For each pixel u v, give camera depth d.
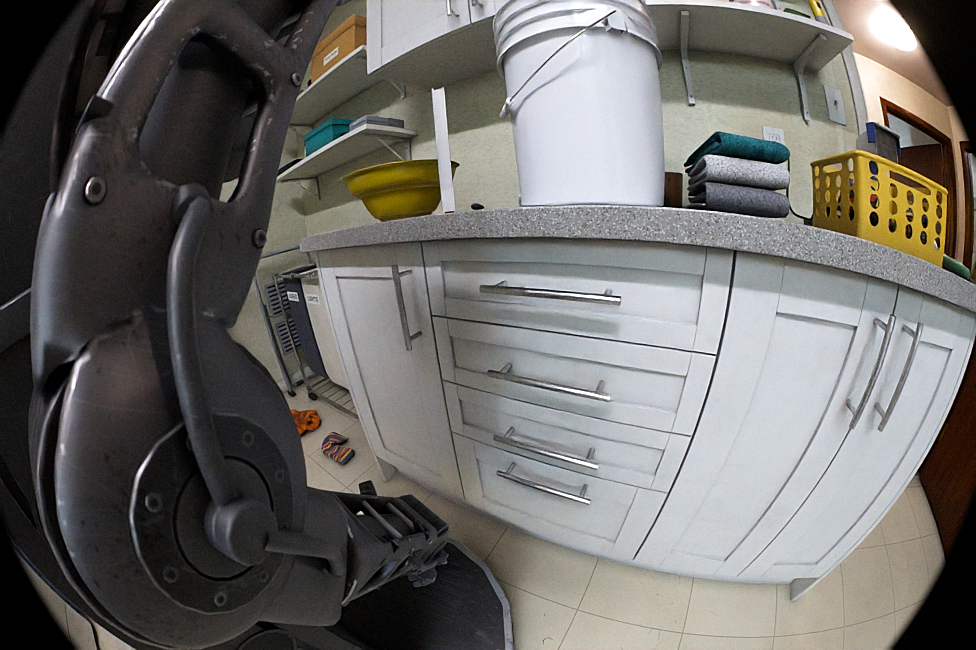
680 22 0.376
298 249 1.680
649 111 0.334
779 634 0.234
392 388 0.760
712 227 0.258
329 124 0.942
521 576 0.670
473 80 0.860
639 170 0.365
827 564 0.237
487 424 0.619
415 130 1.055
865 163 0.131
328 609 0.079
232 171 0.201
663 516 0.458
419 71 0.762
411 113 1.032
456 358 0.594
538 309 0.454
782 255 0.220
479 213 0.401
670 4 0.321
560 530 0.625
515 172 0.932
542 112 0.370
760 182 0.289
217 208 0.052
